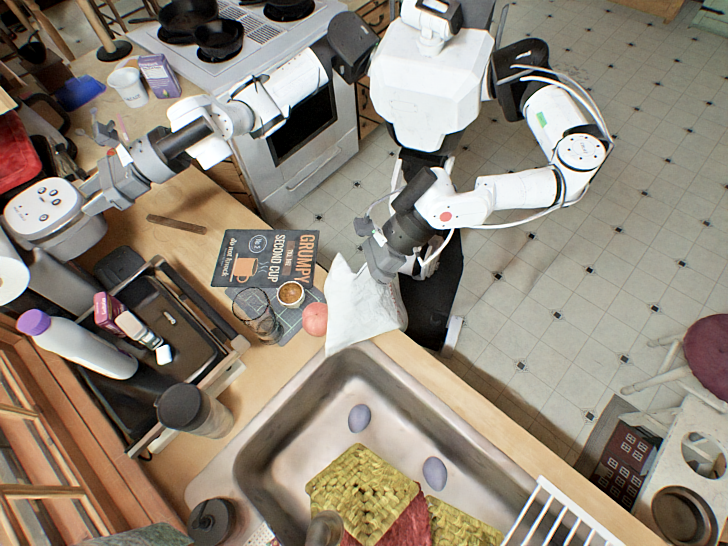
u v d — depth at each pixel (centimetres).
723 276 199.7
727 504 119.1
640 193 228.7
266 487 98.7
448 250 197.0
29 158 99.4
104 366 76.3
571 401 174.1
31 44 151.6
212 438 87.0
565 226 220.3
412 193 72.1
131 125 145.1
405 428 106.2
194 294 94.0
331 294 90.0
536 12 327.9
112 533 71.2
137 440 79.3
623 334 187.8
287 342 99.3
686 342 142.4
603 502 78.7
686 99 265.6
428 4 79.5
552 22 319.4
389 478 94.8
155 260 99.3
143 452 88.4
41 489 65.0
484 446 84.8
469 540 91.8
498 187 71.8
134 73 146.5
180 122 71.2
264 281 108.0
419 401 91.6
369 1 189.6
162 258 99.6
